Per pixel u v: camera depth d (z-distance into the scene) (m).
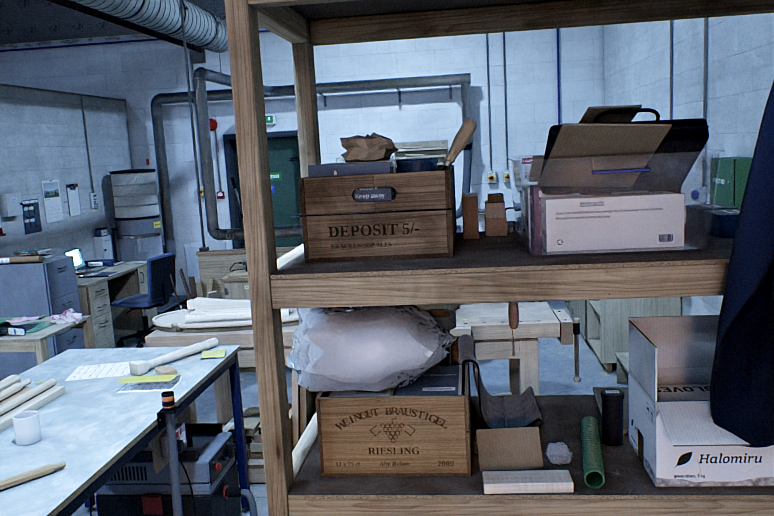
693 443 1.352
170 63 8.868
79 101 7.944
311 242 1.589
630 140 1.383
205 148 6.347
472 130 1.540
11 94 6.764
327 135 8.801
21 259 6.183
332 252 1.587
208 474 3.229
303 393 1.982
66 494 2.114
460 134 1.541
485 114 8.561
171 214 8.930
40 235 7.137
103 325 6.923
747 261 1.270
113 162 8.653
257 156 1.424
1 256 6.536
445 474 1.581
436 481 1.560
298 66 1.912
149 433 2.661
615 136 1.370
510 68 8.447
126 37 8.875
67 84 9.050
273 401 1.502
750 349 1.346
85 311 6.702
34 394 2.917
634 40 6.778
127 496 3.275
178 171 9.074
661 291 1.382
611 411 1.675
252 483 4.108
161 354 3.586
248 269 1.463
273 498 1.538
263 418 1.511
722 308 1.324
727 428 1.371
